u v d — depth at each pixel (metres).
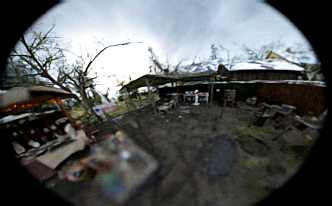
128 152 0.520
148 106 4.310
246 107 1.810
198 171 0.450
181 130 1.560
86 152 0.724
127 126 2.035
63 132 0.562
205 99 3.329
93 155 0.491
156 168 0.497
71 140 0.487
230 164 0.383
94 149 0.637
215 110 2.290
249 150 0.435
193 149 0.902
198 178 0.339
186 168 0.545
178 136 1.352
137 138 1.409
